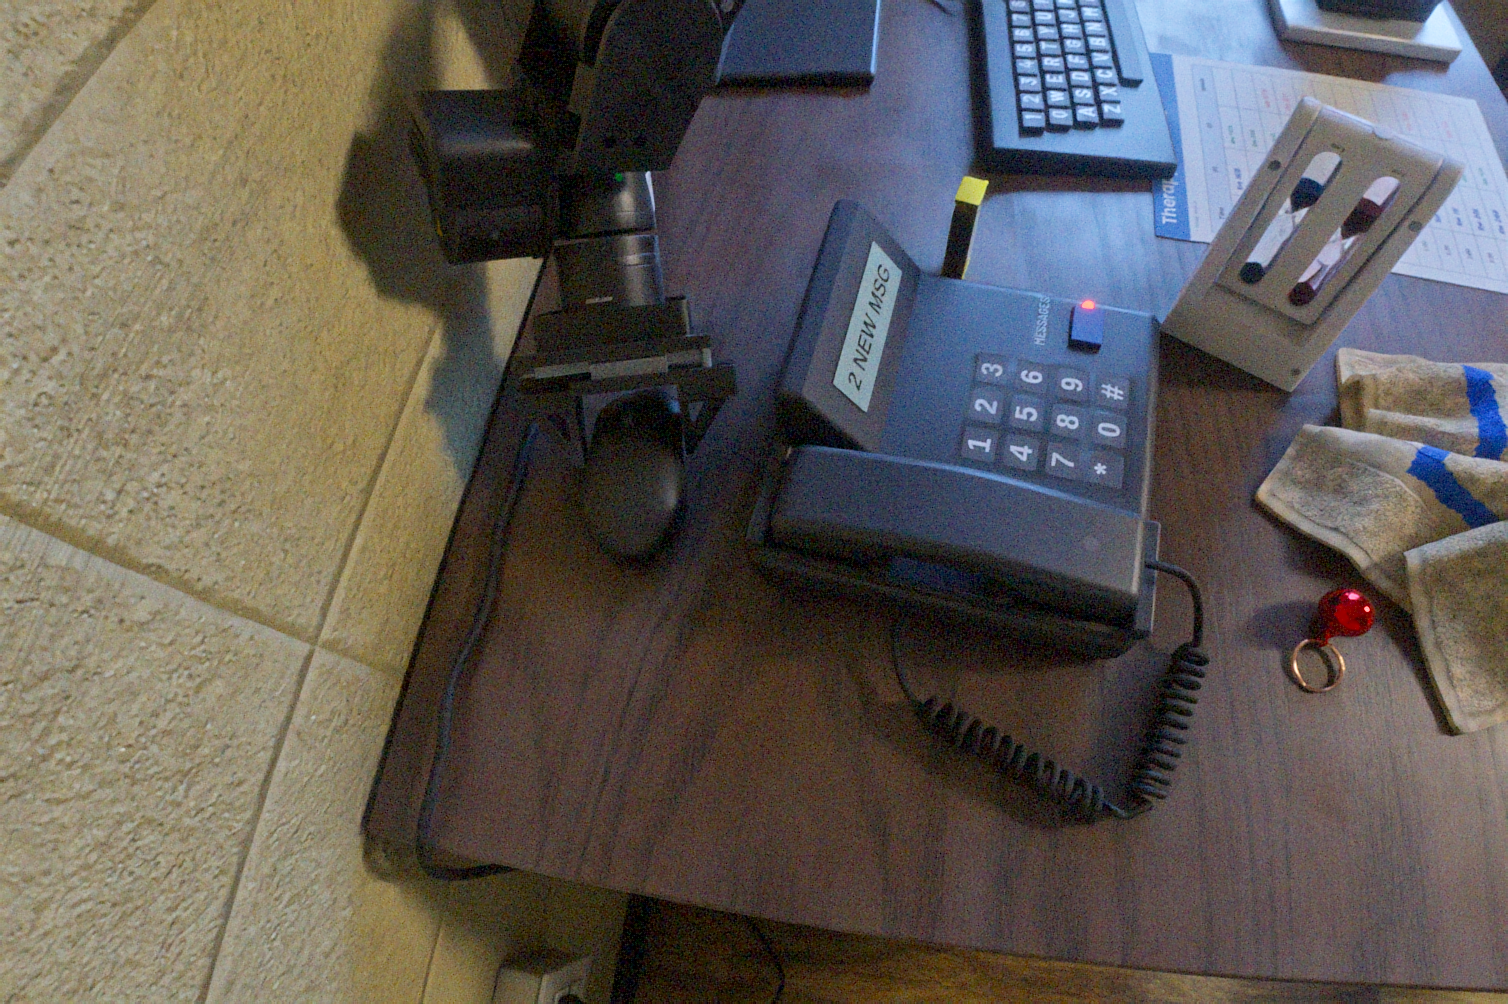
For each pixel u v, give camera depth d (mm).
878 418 379
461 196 299
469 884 492
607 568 408
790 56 562
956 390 385
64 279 199
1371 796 303
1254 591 352
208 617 267
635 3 254
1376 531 335
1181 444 391
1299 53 514
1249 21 537
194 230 243
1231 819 310
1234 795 314
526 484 438
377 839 384
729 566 398
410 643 405
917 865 323
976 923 309
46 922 202
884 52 568
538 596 406
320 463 322
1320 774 311
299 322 300
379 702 380
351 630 353
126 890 233
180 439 248
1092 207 471
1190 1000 853
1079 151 470
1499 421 322
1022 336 394
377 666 376
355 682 359
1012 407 375
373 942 383
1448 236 423
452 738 378
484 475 445
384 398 363
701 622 387
